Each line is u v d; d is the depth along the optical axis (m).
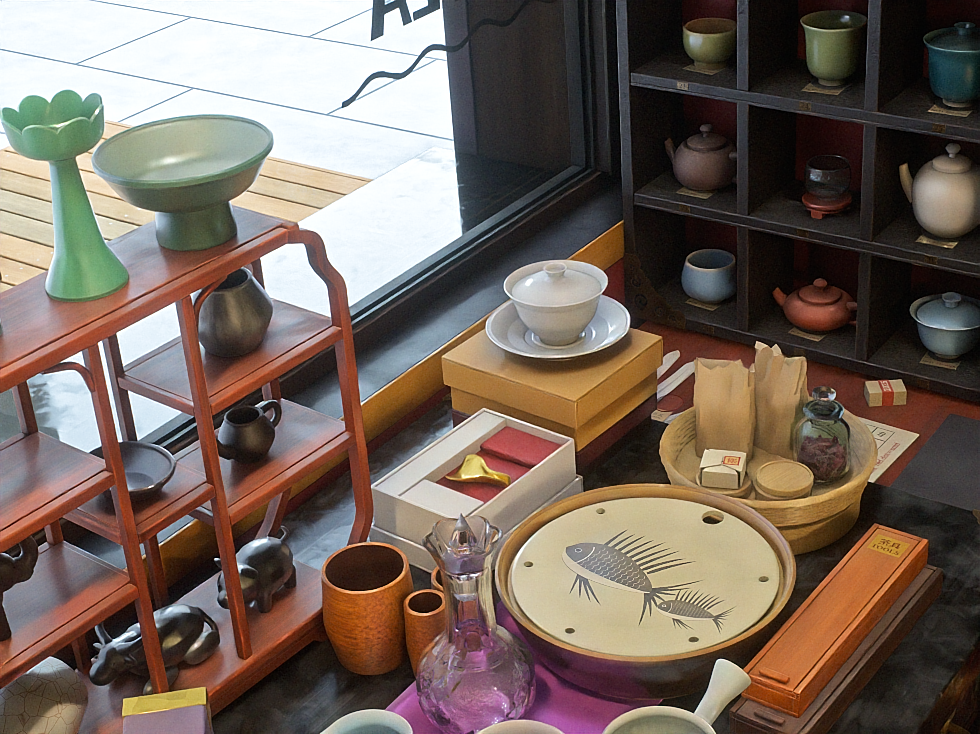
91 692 1.303
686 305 2.014
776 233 1.861
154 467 1.257
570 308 1.550
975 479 1.688
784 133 1.904
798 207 1.887
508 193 2.105
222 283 1.304
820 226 1.839
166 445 1.551
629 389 1.592
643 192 1.952
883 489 1.538
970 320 1.823
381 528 1.495
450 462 1.518
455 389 1.625
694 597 1.319
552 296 1.562
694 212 1.914
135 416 1.677
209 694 1.294
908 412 1.815
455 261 1.862
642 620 1.298
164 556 1.462
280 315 1.339
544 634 1.275
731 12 1.913
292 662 1.376
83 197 1.141
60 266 1.153
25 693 1.195
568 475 1.534
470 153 2.228
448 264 1.852
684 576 1.344
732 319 1.975
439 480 1.511
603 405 1.562
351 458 1.376
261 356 1.281
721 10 1.919
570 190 2.019
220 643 1.346
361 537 1.400
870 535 1.395
